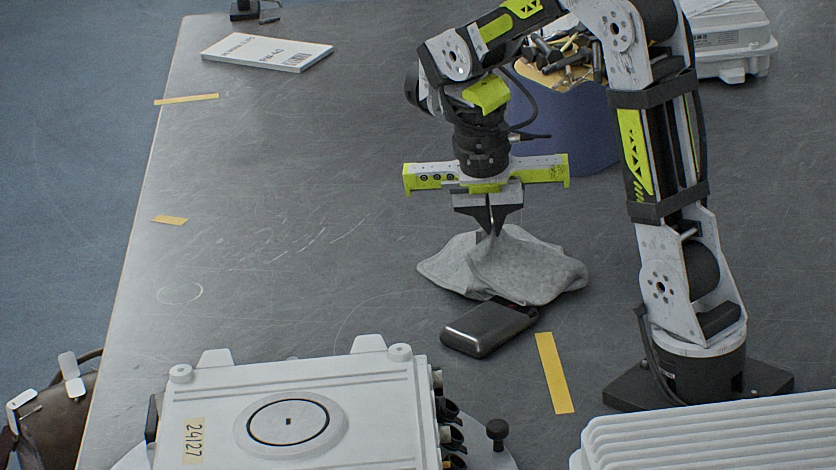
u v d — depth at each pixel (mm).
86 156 4365
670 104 1511
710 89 2288
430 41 1660
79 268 3771
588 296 1784
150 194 2119
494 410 1595
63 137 4499
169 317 1817
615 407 1579
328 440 1358
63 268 3778
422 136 2219
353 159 2168
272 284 1868
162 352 1748
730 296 1546
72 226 3979
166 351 1750
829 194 1962
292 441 1359
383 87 2394
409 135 2226
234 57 2533
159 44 5131
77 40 5229
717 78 2323
